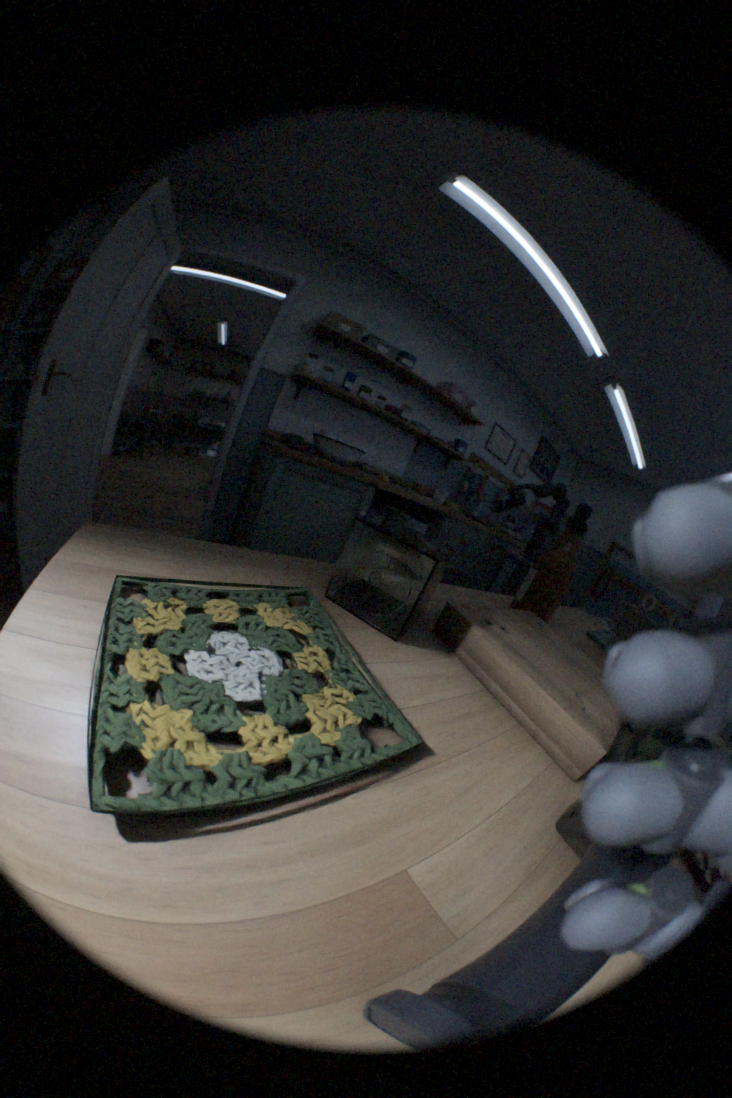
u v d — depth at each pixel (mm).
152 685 105
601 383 1540
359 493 1549
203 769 81
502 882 71
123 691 89
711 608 1783
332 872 67
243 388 1479
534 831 101
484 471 2733
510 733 176
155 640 129
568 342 1330
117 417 2795
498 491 2967
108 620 114
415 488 2225
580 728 150
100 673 88
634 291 506
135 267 458
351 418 1909
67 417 683
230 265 964
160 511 2180
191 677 118
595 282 641
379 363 1734
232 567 235
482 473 2735
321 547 1609
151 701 98
